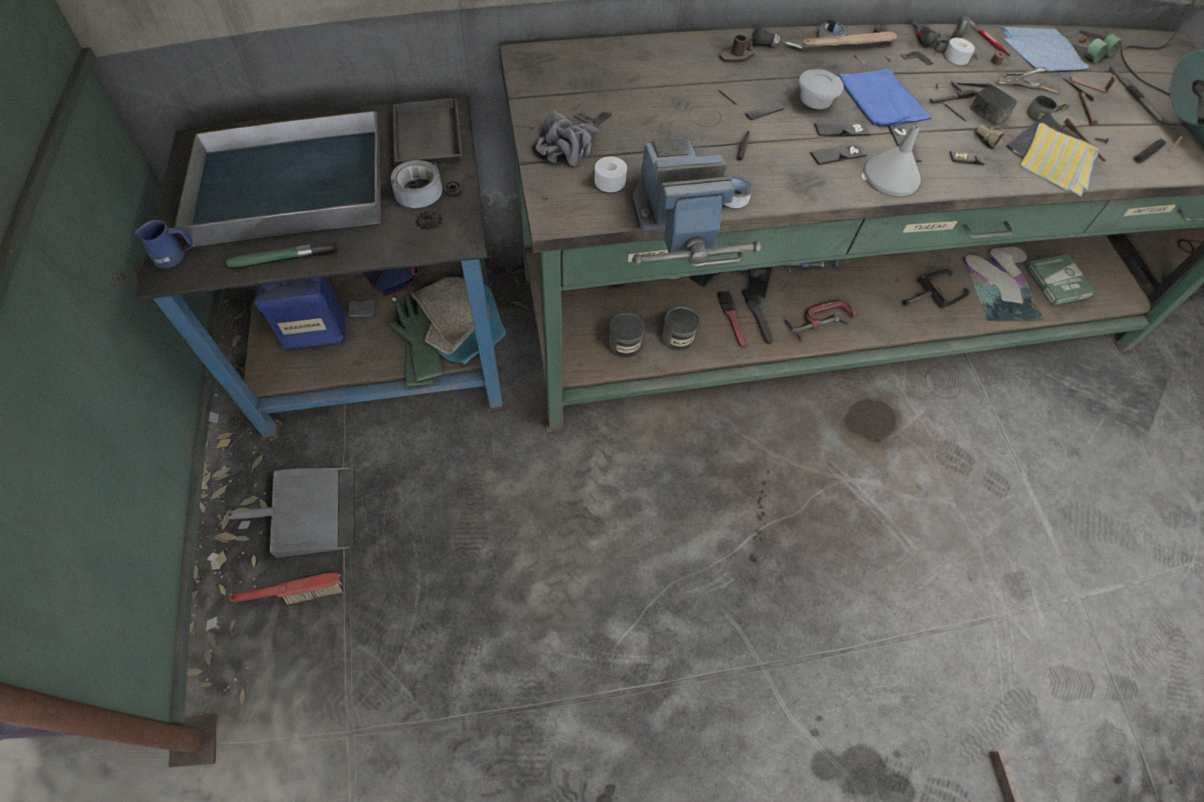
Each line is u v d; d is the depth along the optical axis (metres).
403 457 2.050
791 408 2.163
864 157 1.502
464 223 1.562
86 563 1.330
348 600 1.836
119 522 1.477
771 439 2.107
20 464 1.171
